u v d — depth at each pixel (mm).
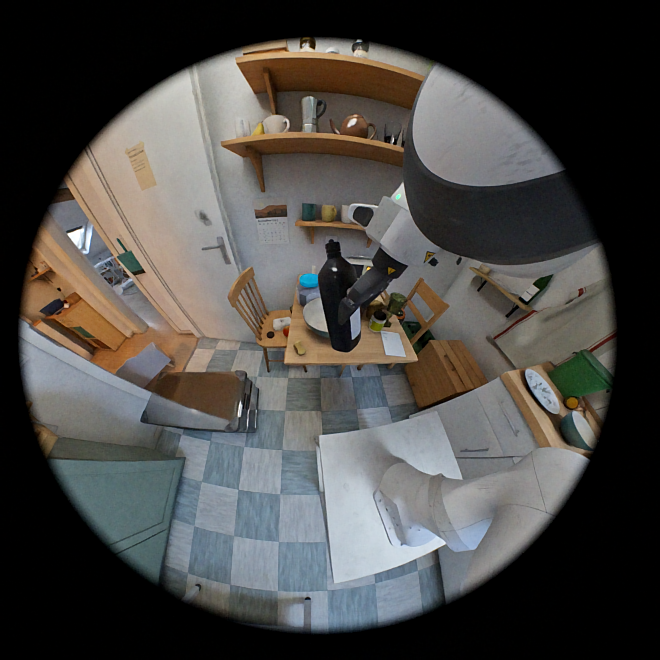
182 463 694
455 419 568
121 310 1160
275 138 327
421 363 1077
